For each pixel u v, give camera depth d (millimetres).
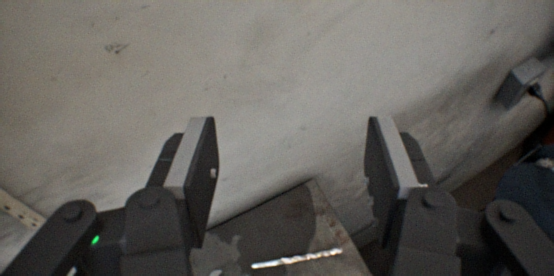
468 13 486
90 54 279
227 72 373
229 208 614
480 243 80
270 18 342
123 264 66
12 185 339
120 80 316
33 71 261
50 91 284
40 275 68
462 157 1124
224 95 397
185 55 331
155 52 312
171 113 380
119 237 85
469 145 1054
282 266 577
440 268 64
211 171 121
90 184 403
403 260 66
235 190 574
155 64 322
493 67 685
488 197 1471
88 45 272
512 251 71
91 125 338
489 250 79
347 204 893
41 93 280
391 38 452
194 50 331
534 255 69
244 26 336
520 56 718
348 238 588
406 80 554
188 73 349
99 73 298
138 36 290
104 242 84
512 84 760
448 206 84
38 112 293
